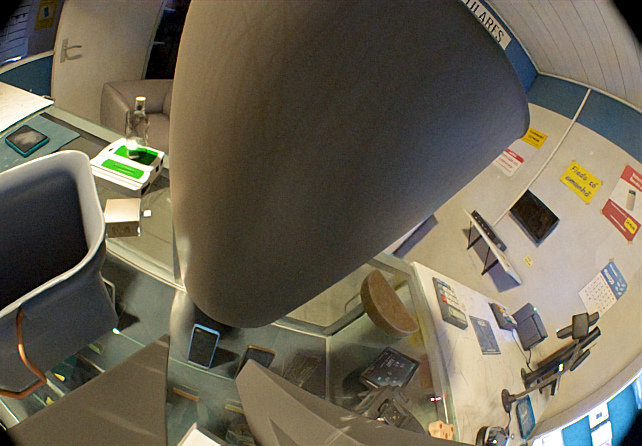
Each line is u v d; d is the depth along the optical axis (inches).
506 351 18.58
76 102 26.43
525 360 19.78
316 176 3.32
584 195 24.48
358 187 3.43
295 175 3.35
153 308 19.96
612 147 14.61
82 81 24.71
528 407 12.00
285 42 2.15
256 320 7.87
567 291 24.85
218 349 21.21
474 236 58.76
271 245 4.50
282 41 2.15
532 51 31.64
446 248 68.85
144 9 28.13
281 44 2.18
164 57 108.59
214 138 3.32
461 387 11.52
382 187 3.43
